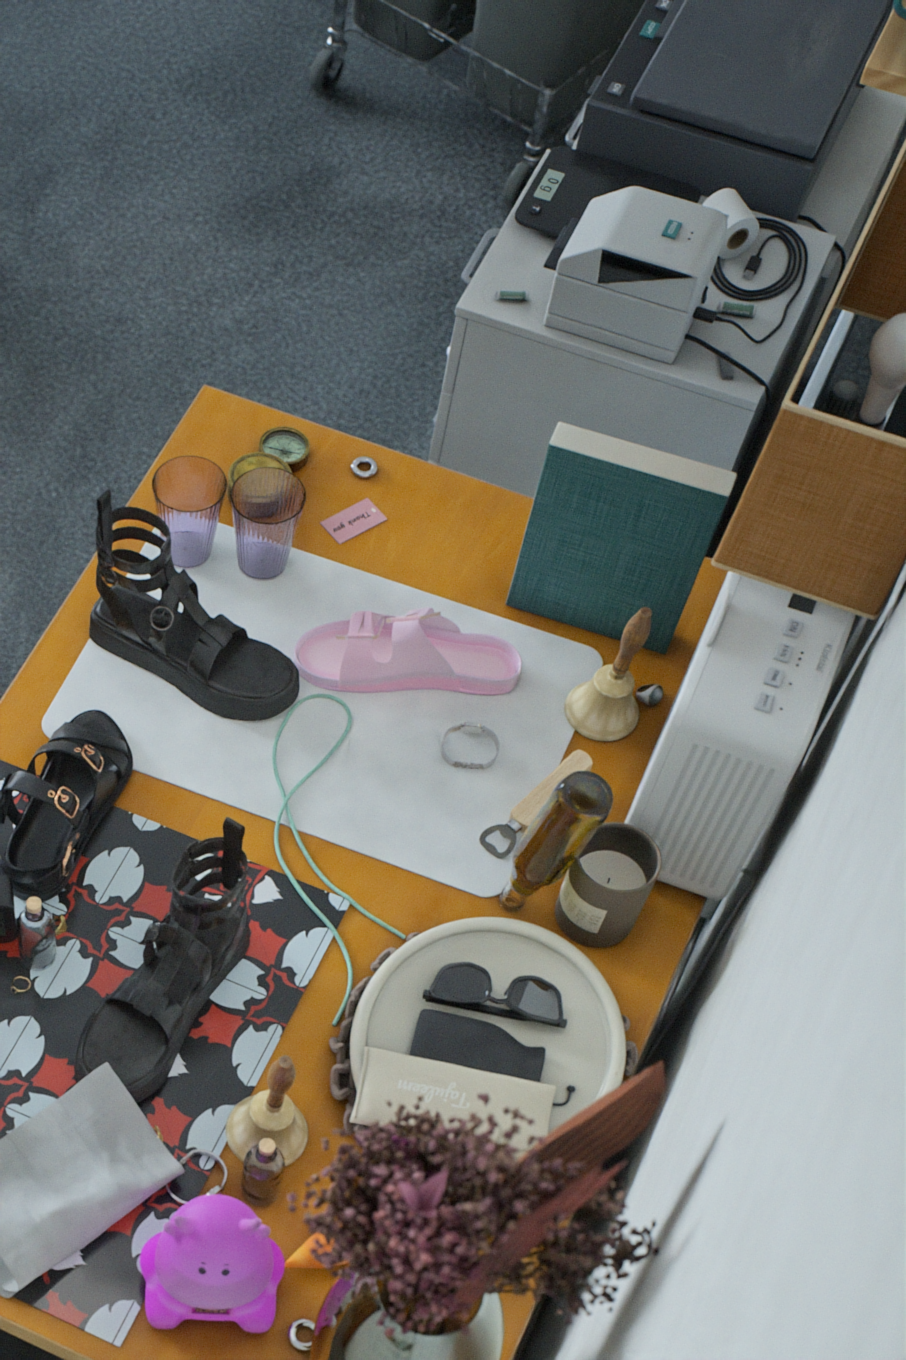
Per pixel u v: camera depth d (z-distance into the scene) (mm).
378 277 3354
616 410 2446
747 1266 824
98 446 3186
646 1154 1711
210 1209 1584
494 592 2079
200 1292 1596
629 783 1961
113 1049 1789
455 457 2636
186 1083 1810
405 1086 1721
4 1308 1712
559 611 2044
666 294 2292
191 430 2196
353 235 3403
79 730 1946
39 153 3515
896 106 2684
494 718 1999
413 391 3229
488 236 2556
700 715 1677
